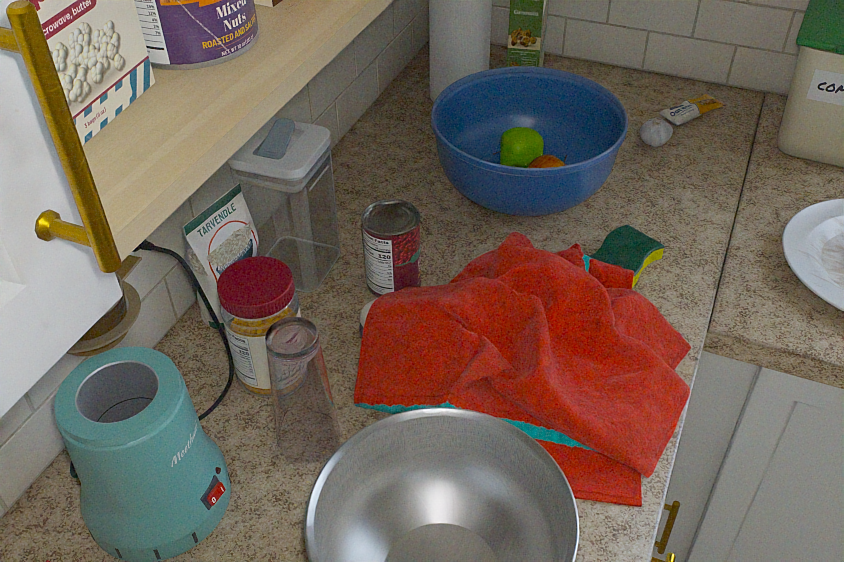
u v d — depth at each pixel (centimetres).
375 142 139.6
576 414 89.6
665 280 113.3
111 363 79.5
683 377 100.6
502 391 91.7
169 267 104.0
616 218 123.4
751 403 112.5
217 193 109.8
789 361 104.3
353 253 118.6
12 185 36.6
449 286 103.5
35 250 38.8
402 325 99.3
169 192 50.6
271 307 90.4
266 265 94.3
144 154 53.0
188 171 51.9
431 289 105.1
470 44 137.9
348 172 133.3
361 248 119.4
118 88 55.9
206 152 53.1
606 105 125.0
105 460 74.3
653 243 115.0
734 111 144.8
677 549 142.6
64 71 50.8
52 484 91.0
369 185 130.6
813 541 126.0
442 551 83.9
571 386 94.2
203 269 100.8
